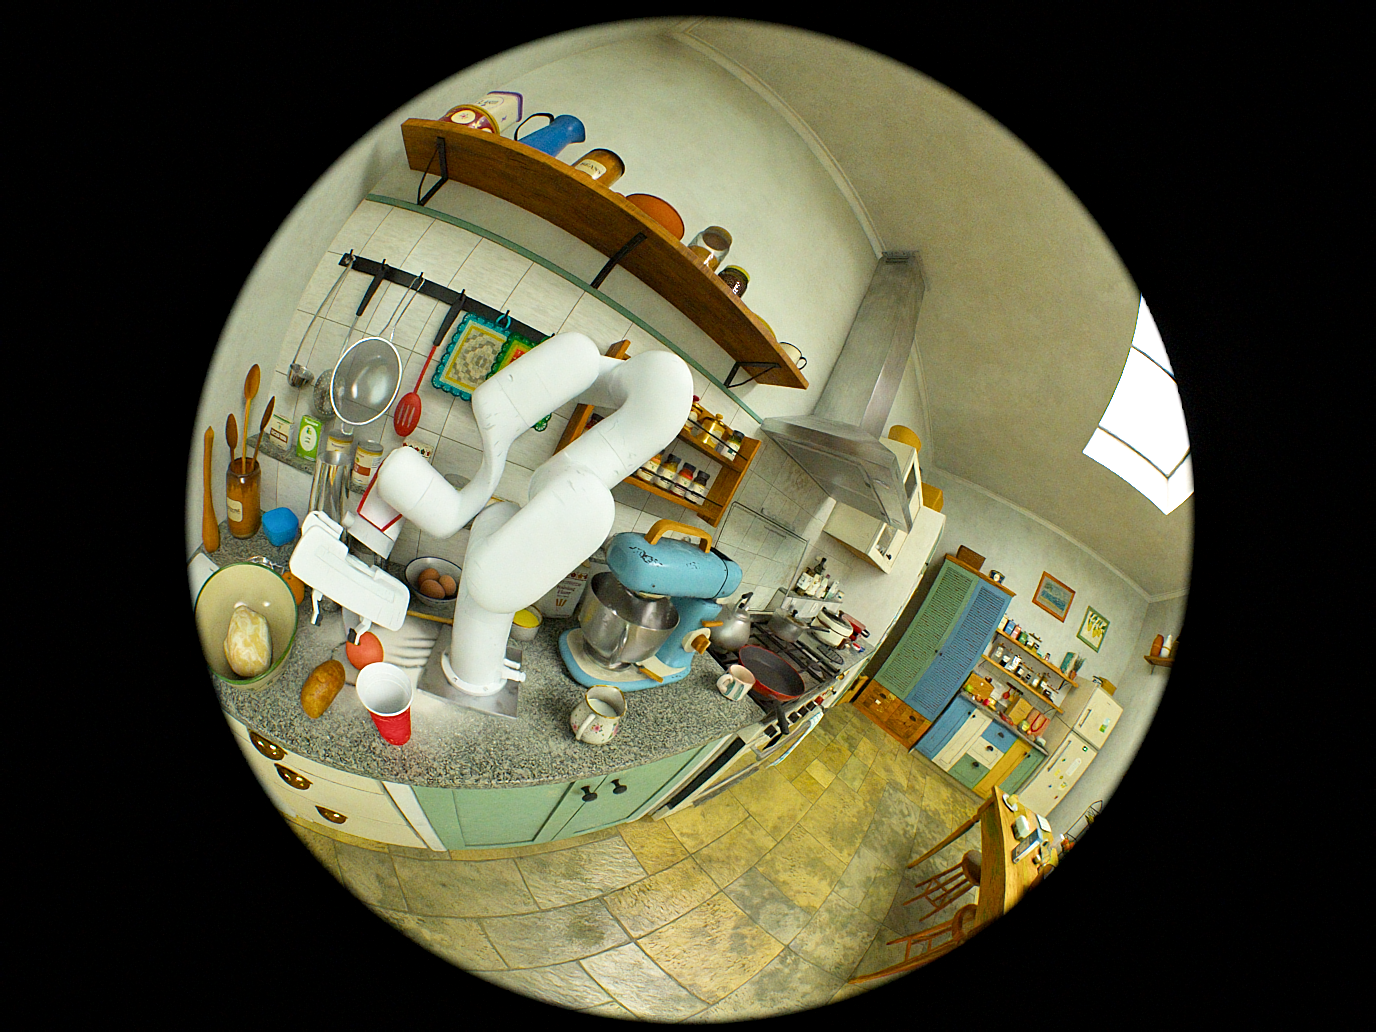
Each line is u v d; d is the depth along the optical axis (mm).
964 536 2613
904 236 779
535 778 277
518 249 393
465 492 326
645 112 259
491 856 370
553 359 279
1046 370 710
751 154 473
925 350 1516
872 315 1020
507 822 349
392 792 157
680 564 541
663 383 330
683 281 537
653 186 451
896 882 451
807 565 1717
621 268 553
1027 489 1741
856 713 2528
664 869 610
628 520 879
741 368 884
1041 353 663
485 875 280
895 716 2266
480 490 316
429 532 284
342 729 119
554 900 312
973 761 1335
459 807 252
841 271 929
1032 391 939
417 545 482
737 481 931
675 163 424
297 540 232
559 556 285
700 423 877
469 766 231
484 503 320
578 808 452
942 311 1083
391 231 175
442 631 402
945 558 2458
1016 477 1784
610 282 559
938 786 1381
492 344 456
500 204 306
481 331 429
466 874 239
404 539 457
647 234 399
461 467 548
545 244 427
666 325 691
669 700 604
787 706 834
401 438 431
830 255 858
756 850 794
